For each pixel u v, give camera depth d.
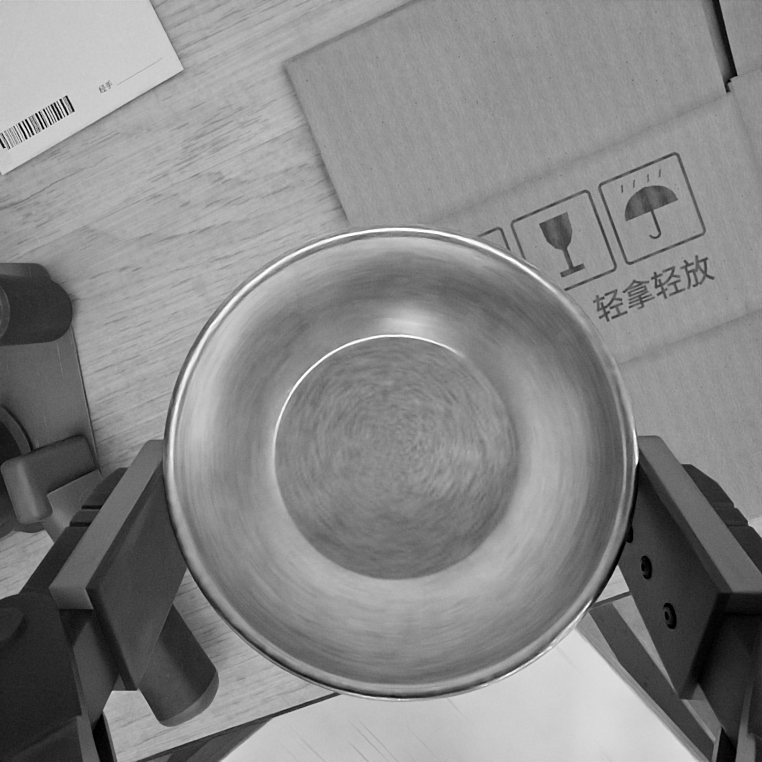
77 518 0.091
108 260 0.281
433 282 0.114
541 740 0.394
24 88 0.273
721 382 0.260
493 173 0.256
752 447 0.263
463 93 0.253
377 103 0.256
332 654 0.095
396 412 0.120
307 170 0.269
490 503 0.116
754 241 0.252
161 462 0.097
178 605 0.300
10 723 0.058
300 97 0.258
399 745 0.402
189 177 0.273
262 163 0.270
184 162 0.273
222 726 0.307
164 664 0.260
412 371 0.122
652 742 0.389
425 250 0.106
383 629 0.104
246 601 0.095
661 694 0.612
